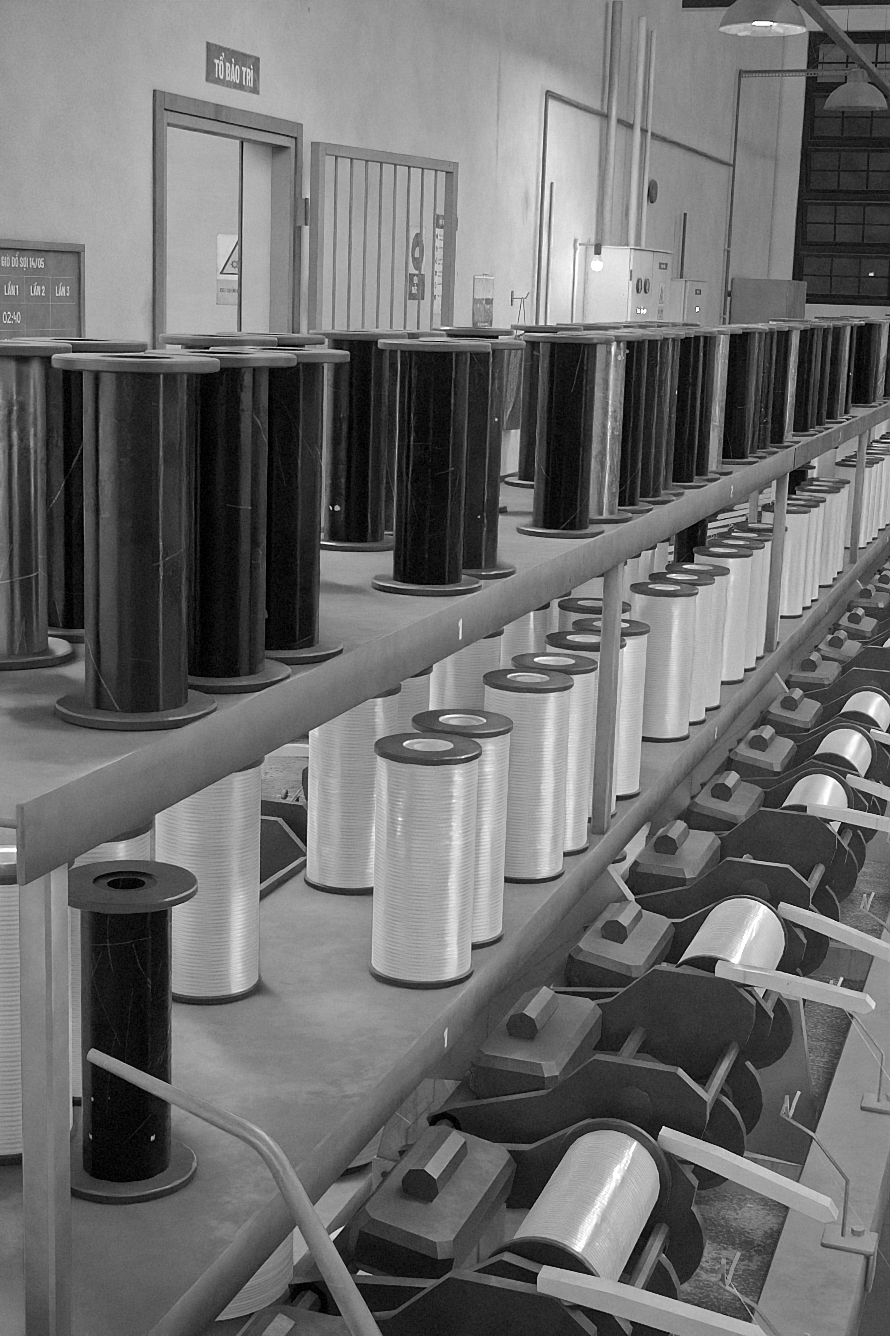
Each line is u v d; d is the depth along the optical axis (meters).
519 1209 3.332
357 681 1.106
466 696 1.876
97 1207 1.057
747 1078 1.590
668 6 11.590
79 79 5.085
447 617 1.257
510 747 1.637
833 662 2.955
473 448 1.416
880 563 4.754
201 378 0.982
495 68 8.482
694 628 2.205
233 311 8.059
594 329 2.222
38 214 4.956
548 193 9.488
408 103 7.478
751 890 1.809
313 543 1.095
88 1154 1.082
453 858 1.390
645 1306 1.001
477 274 8.526
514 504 1.932
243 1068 1.250
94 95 5.168
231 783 1.331
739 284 14.475
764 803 2.264
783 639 2.889
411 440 1.336
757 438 2.582
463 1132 1.282
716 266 13.874
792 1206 1.241
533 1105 1.358
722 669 2.533
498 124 8.603
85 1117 1.079
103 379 0.896
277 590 1.088
